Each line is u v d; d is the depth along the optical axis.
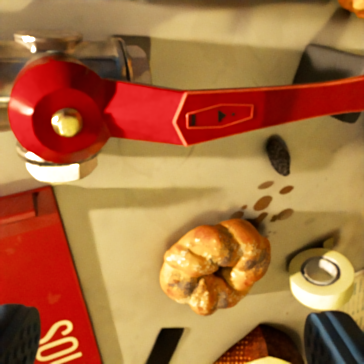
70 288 0.270
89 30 0.202
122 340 0.321
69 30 0.199
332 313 0.102
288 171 0.292
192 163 0.265
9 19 0.187
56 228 0.244
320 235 0.355
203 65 0.235
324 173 0.319
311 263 0.345
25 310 0.100
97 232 0.262
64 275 0.263
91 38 0.204
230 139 0.268
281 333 0.398
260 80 0.255
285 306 0.387
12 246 0.238
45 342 0.284
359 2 0.238
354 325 0.098
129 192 0.257
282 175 0.293
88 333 0.296
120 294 0.296
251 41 0.240
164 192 0.268
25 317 0.097
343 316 0.101
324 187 0.327
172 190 0.269
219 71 0.241
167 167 0.259
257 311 0.373
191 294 0.290
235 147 0.273
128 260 0.284
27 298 0.260
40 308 0.268
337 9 0.252
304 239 0.349
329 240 0.362
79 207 0.248
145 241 0.281
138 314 0.314
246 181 0.291
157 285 0.306
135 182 0.255
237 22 0.231
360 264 0.403
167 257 0.277
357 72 0.215
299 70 0.258
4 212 0.209
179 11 0.215
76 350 0.300
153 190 0.263
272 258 0.344
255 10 0.231
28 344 0.099
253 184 0.295
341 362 0.086
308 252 0.352
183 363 0.367
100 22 0.202
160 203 0.271
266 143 0.281
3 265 0.242
